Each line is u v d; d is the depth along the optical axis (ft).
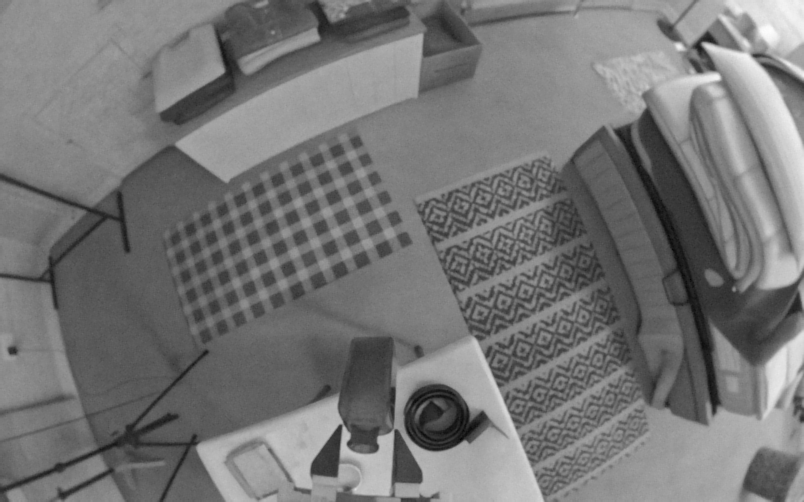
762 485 2.903
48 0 1.041
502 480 1.666
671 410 3.792
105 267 4.280
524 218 4.330
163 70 2.495
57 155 2.934
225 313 4.187
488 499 1.650
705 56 4.229
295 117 3.816
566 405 4.020
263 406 4.045
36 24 1.143
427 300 4.213
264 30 2.453
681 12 4.535
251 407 4.041
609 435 3.942
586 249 4.278
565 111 4.556
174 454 3.921
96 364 4.075
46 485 2.150
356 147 4.460
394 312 4.196
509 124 4.513
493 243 4.294
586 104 4.582
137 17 2.147
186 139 3.110
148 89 3.210
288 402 4.055
